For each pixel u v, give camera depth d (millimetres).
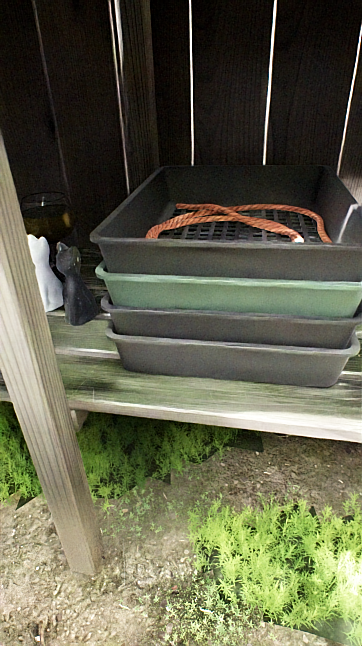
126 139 809
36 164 873
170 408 420
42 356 376
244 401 425
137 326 427
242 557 568
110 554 590
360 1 632
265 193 647
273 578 547
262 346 407
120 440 768
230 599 522
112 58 739
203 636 500
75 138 828
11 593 550
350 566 531
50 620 521
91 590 549
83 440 732
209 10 674
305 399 424
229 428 749
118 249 380
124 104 776
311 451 734
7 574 572
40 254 566
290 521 597
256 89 721
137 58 637
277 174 632
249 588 538
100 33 722
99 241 372
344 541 574
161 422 797
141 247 375
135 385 454
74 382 462
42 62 765
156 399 433
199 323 410
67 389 452
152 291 400
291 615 497
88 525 522
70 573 569
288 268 364
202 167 647
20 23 737
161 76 739
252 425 408
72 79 770
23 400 392
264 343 413
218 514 618
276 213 607
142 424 767
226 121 758
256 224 549
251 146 772
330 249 339
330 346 401
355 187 775
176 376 464
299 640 492
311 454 728
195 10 678
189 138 786
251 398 428
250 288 378
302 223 563
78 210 911
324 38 665
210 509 645
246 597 535
